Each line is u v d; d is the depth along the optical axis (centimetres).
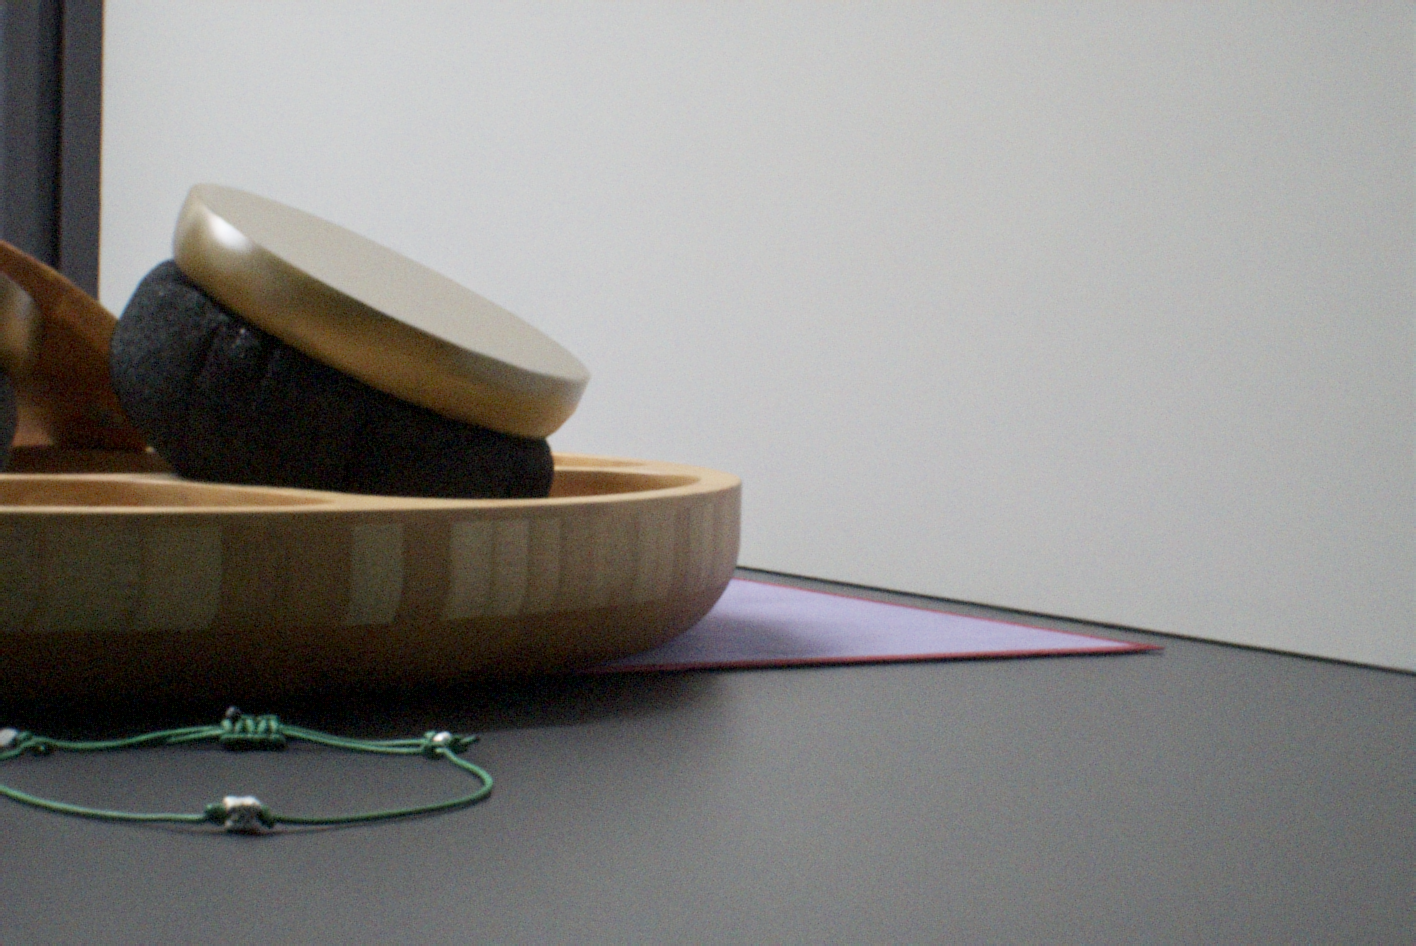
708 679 54.2
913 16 72.0
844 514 74.6
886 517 73.1
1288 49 60.9
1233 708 52.1
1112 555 65.7
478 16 91.4
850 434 74.4
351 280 53.7
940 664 57.6
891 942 31.5
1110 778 43.5
